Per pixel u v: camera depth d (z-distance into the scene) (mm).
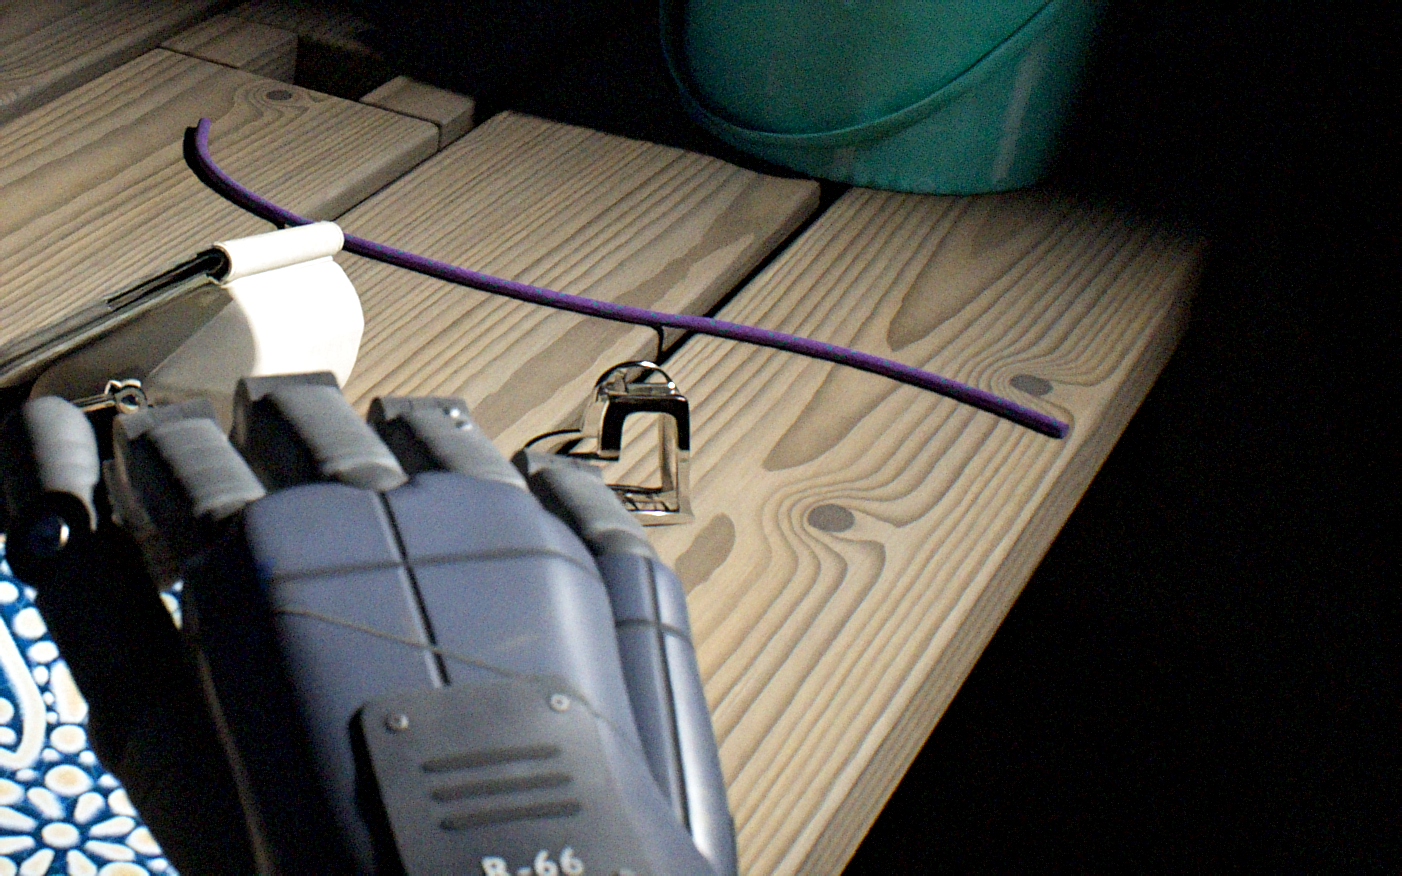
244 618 434
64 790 723
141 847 704
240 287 832
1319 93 1385
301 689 423
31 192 1091
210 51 1254
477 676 426
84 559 467
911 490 934
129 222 1074
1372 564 1633
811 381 1003
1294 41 1423
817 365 1016
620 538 463
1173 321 1121
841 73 1165
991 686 2274
